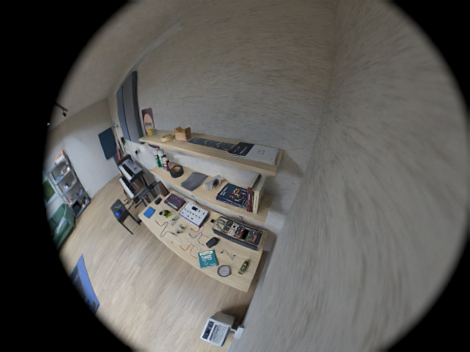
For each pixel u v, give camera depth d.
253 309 0.520
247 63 0.427
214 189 0.829
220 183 0.887
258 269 1.336
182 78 0.537
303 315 0.097
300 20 0.213
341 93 0.240
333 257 0.132
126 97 0.680
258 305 0.453
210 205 1.246
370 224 0.088
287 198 0.824
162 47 0.370
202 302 0.804
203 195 0.768
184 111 0.683
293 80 0.426
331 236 0.168
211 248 0.875
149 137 0.700
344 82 0.212
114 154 2.020
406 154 0.053
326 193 0.259
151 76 0.550
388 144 0.081
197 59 0.445
